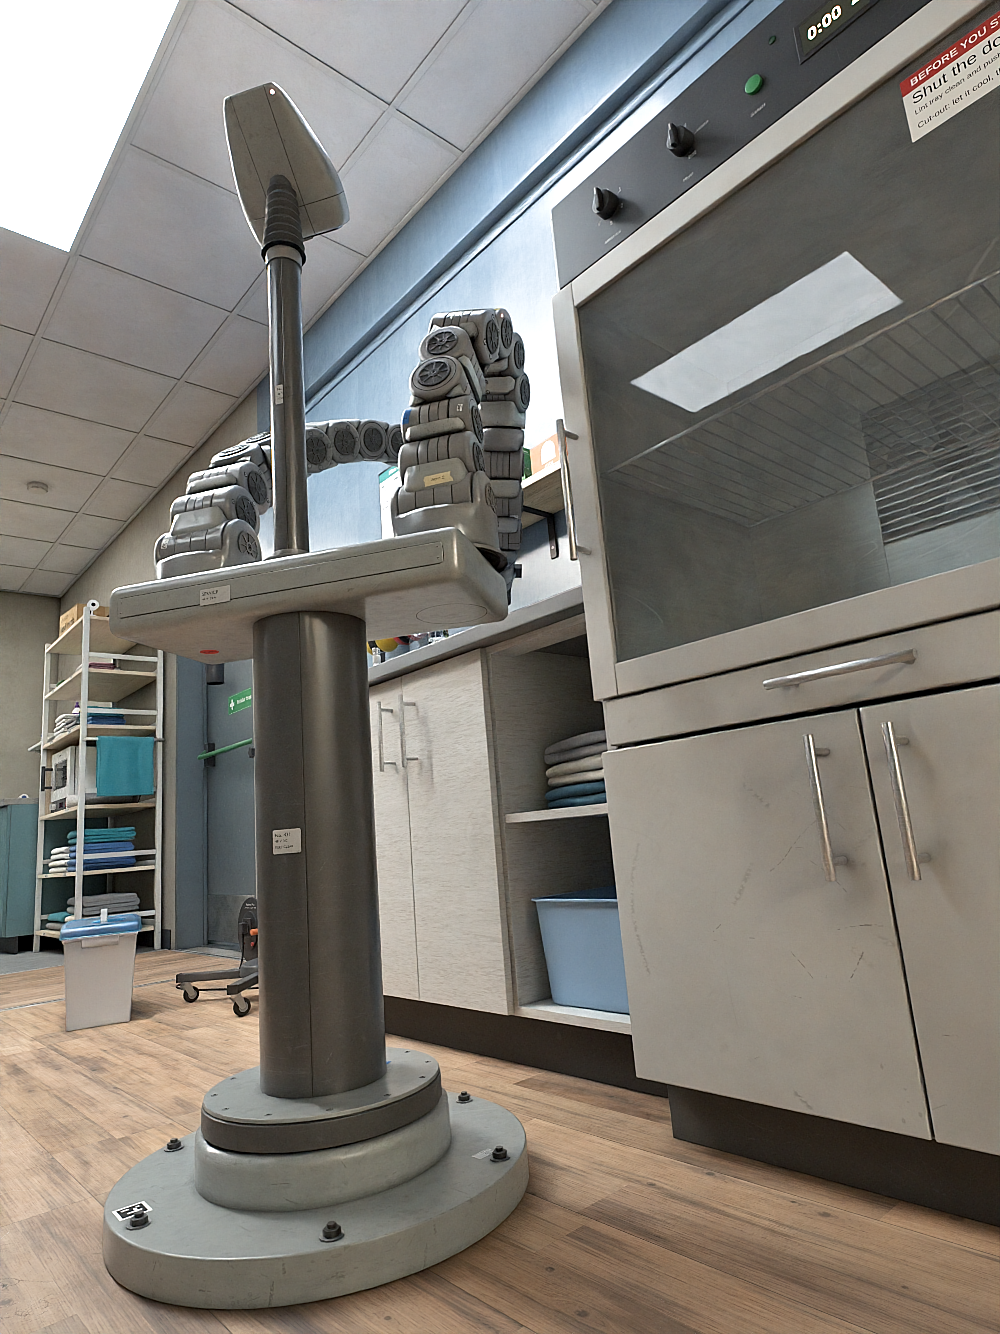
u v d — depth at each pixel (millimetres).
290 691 1122
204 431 4300
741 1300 752
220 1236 864
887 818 902
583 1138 1177
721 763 1070
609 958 1440
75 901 4058
